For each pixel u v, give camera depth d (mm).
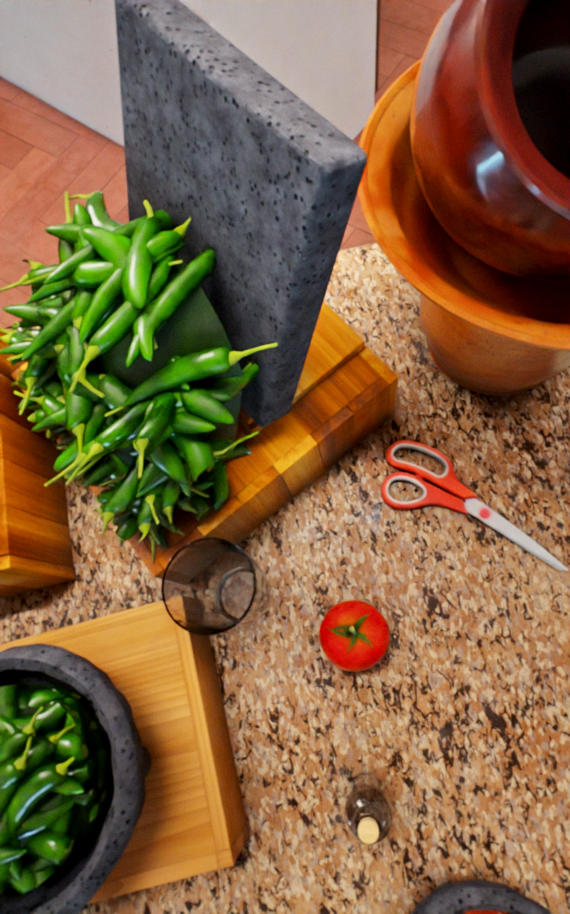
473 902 407
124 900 509
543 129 458
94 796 386
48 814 372
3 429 540
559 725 519
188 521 510
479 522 583
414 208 468
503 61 284
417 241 457
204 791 468
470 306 377
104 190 1965
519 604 555
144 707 493
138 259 386
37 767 375
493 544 575
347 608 529
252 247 366
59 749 381
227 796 484
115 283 391
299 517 603
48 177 2011
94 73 1705
